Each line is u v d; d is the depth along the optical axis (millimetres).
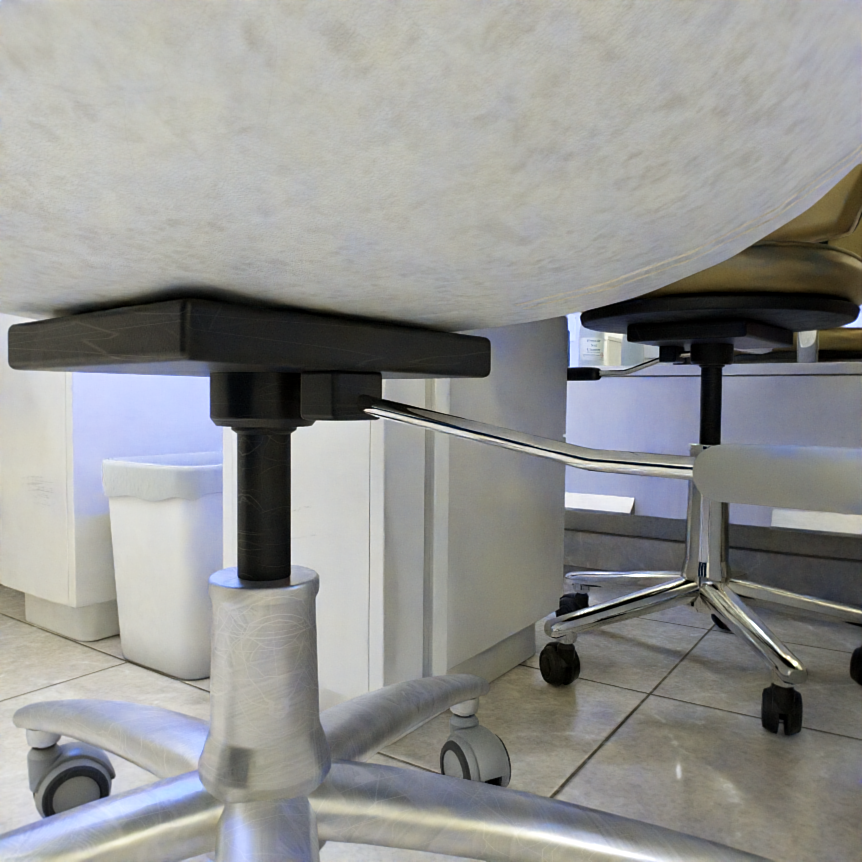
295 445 745
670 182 214
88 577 1008
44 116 160
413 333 340
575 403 1358
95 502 1014
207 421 1172
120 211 194
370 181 185
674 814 612
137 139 166
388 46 147
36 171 179
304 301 283
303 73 150
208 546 893
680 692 879
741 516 1197
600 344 1390
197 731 418
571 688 892
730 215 256
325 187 186
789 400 1151
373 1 138
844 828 585
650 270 296
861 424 1094
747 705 838
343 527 711
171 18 137
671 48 163
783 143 218
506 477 881
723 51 170
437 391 725
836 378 1112
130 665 948
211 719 360
